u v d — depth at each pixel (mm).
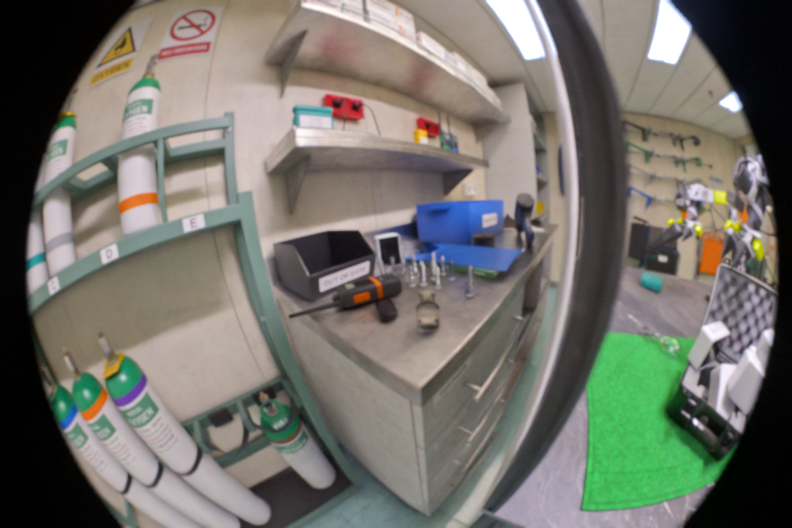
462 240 870
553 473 173
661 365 234
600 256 64
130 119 139
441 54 652
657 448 104
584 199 61
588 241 64
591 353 70
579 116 51
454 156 802
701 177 649
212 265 486
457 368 296
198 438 350
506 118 1209
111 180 185
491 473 676
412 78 737
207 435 411
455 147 1002
